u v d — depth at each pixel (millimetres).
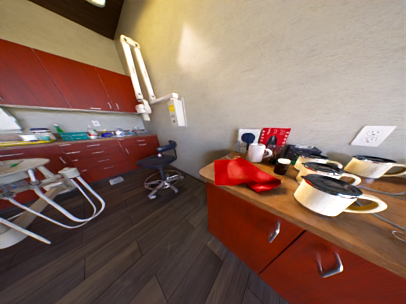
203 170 450
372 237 184
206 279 536
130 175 1625
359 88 367
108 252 652
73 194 1194
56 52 1130
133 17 968
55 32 1093
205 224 828
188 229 790
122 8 1017
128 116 1805
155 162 1007
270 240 292
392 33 297
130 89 1492
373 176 360
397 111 339
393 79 323
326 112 439
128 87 1468
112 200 1095
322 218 221
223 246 679
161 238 729
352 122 406
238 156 617
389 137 368
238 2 475
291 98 492
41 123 1188
